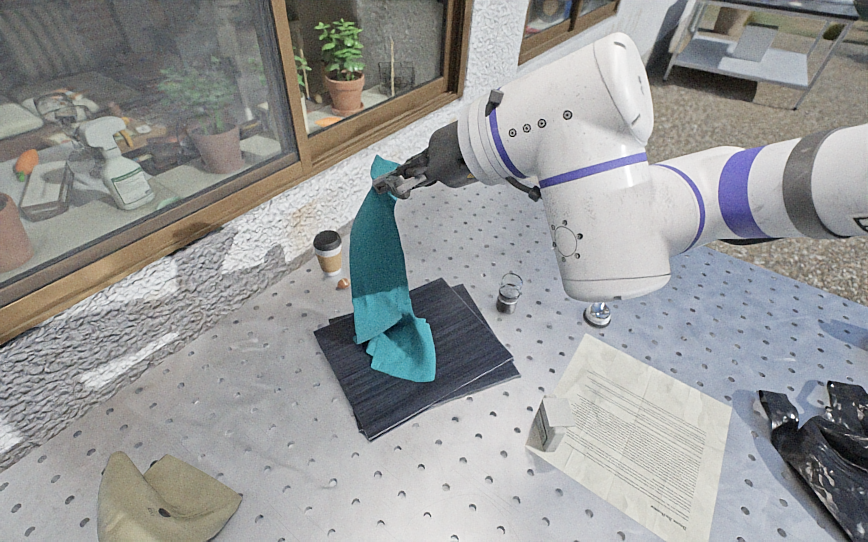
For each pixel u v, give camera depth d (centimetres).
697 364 85.4
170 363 80.6
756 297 100.6
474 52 148.7
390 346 82.9
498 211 123.4
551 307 95.5
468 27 140.4
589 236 37.2
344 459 68.5
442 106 147.7
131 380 89.3
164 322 90.0
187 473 65.6
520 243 112.6
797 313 97.2
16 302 67.0
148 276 83.3
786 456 71.1
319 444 70.2
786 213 34.1
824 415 76.2
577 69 35.2
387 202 59.7
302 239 114.9
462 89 154.3
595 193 36.2
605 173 35.8
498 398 77.8
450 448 70.5
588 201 36.6
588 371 83.0
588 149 35.8
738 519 64.1
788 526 63.7
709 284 103.4
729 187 37.6
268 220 102.0
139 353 88.0
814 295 102.0
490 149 41.5
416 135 140.2
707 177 39.7
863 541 61.1
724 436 74.0
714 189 38.9
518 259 107.6
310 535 60.3
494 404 76.9
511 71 180.4
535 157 39.9
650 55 448.2
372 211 61.6
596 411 76.6
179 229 85.0
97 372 82.3
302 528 60.9
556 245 40.9
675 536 62.1
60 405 78.9
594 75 34.1
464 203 125.9
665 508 64.9
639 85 36.0
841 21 361.6
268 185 99.1
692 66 439.1
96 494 63.2
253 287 107.5
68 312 75.8
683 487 67.3
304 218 112.0
